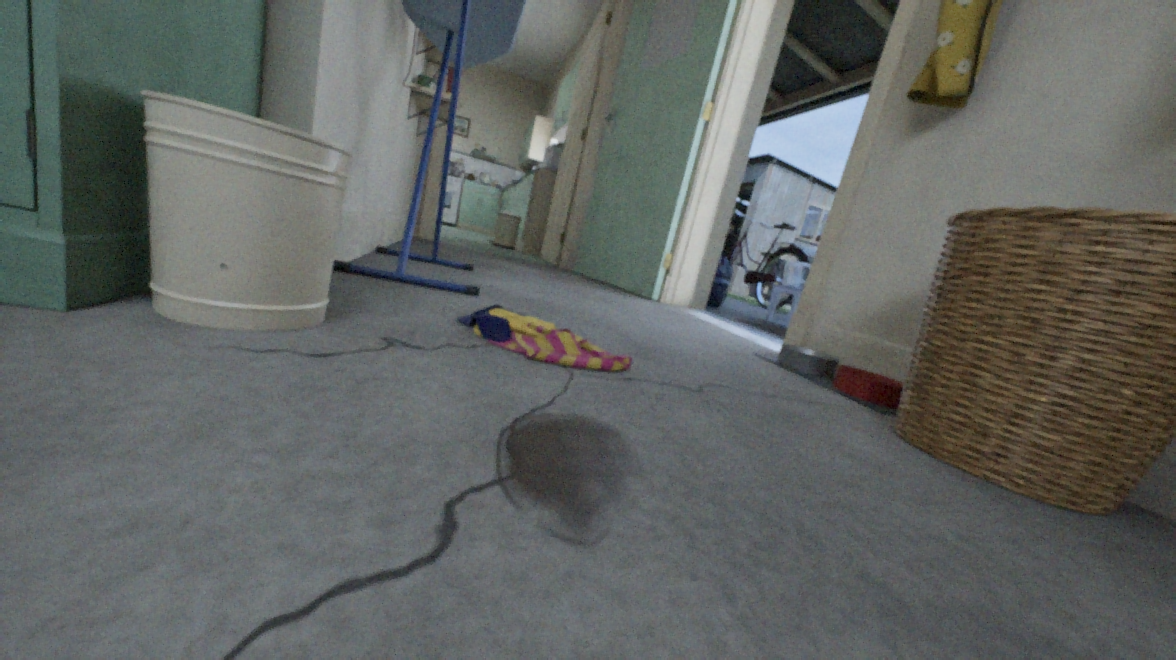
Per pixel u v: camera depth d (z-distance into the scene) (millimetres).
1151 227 553
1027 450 647
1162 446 624
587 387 681
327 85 975
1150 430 595
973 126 1104
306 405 425
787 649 270
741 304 4520
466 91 7933
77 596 205
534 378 664
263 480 309
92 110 507
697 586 306
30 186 476
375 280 1143
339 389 476
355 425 410
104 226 551
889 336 1223
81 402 349
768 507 440
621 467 448
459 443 422
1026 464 649
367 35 1228
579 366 769
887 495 540
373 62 1341
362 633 218
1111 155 860
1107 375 590
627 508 380
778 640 275
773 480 505
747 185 9216
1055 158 941
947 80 1071
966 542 466
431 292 1161
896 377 1167
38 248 487
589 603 269
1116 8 889
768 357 1383
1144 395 584
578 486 393
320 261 636
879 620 315
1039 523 567
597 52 3259
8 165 467
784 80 4726
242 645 200
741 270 7718
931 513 518
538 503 357
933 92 1144
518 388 606
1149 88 827
